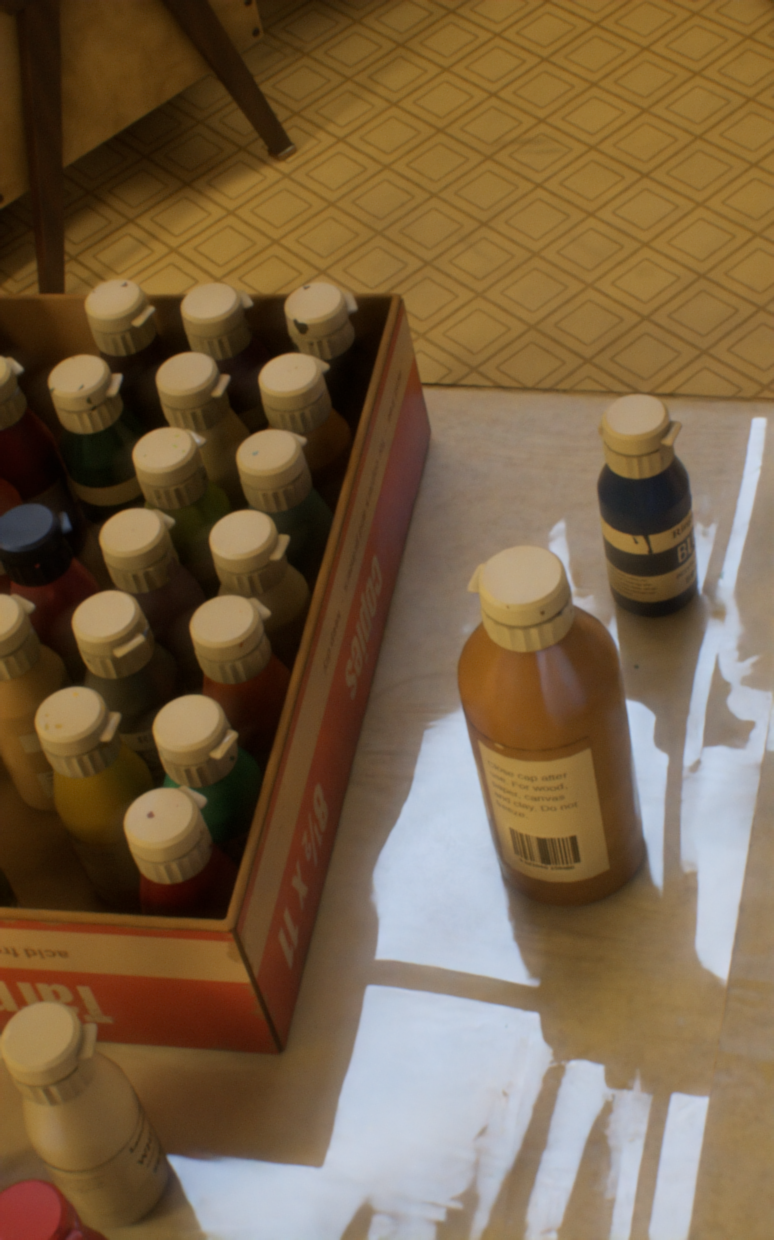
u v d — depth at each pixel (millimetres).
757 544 884
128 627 769
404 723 852
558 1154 721
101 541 801
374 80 2429
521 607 678
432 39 2462
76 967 737
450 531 918
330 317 865
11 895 769
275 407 844
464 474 939
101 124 2191
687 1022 744
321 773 796
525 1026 754
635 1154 716
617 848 763
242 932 708
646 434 797
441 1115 737
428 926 788
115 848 776
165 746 731
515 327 2119
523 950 775
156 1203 728
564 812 735
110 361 906
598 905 782
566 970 766
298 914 772
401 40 2471
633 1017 750
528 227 2217
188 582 822
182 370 856
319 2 2548
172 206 2337
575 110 2332
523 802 735
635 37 2400
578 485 923
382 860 810
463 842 810
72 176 2401
